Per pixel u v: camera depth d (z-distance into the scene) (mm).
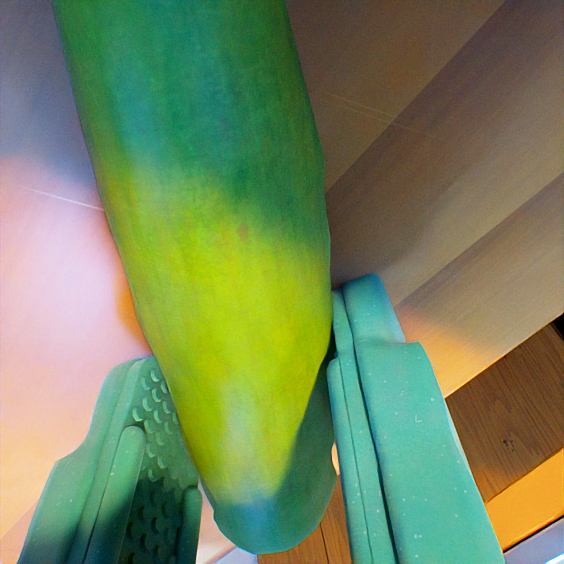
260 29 55
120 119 56
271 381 83
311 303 81
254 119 58
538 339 1275
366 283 97
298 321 80
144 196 61
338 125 92
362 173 100
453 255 121
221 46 53
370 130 94
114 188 64
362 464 68
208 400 84
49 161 87
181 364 79
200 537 213
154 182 59
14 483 157
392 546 58
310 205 72
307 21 78
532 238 122
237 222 64
